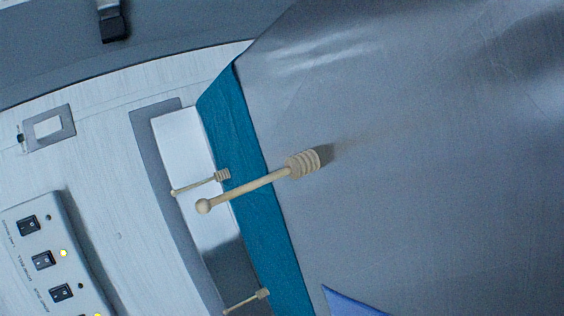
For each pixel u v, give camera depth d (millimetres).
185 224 582
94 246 491
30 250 390
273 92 268
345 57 172
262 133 321
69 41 542
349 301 272
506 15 80
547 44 71
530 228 97
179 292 573
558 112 75
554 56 70
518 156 96
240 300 599
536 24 71
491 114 103
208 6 716
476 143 114
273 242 416
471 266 133
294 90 236
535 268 96
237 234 602
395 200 176
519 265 104
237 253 600
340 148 210
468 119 114
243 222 528
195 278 587
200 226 565
